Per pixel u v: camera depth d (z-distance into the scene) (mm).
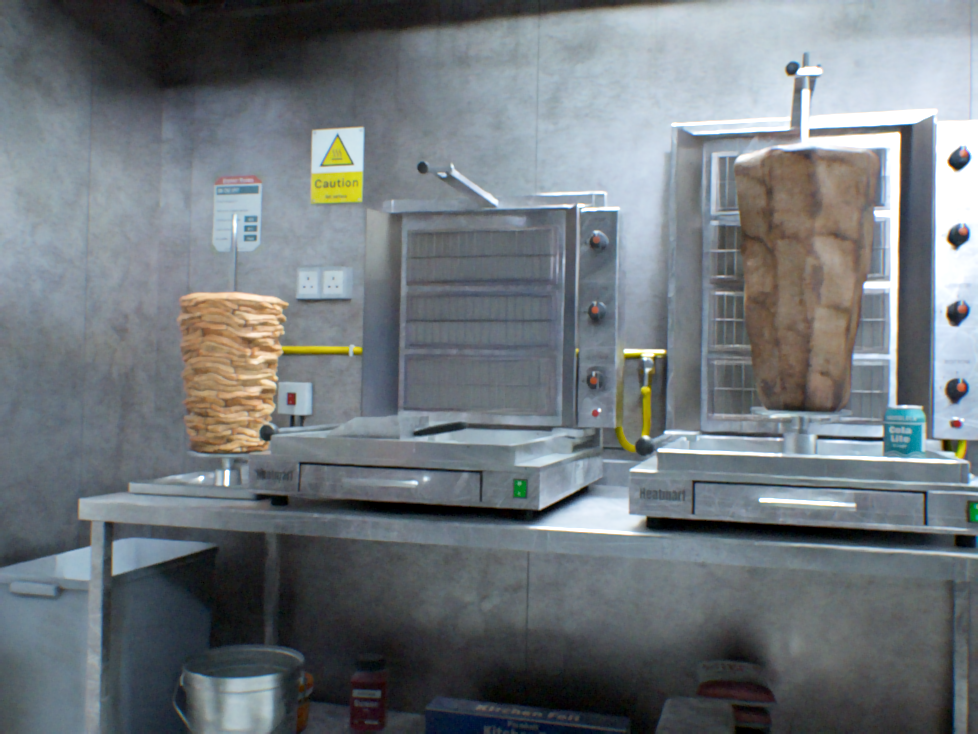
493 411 2241
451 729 2223
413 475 1707
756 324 1771
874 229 2006
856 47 2236
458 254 2259
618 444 2367
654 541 1557
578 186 2411
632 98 2379
